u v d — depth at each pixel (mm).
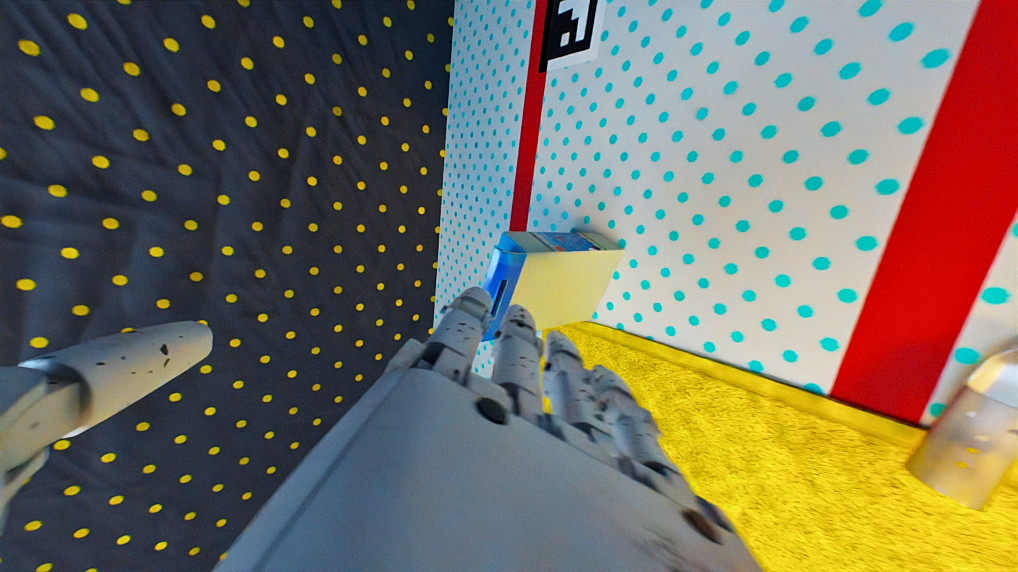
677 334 240
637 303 264
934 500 150
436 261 542
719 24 210
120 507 390
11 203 294
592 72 287
